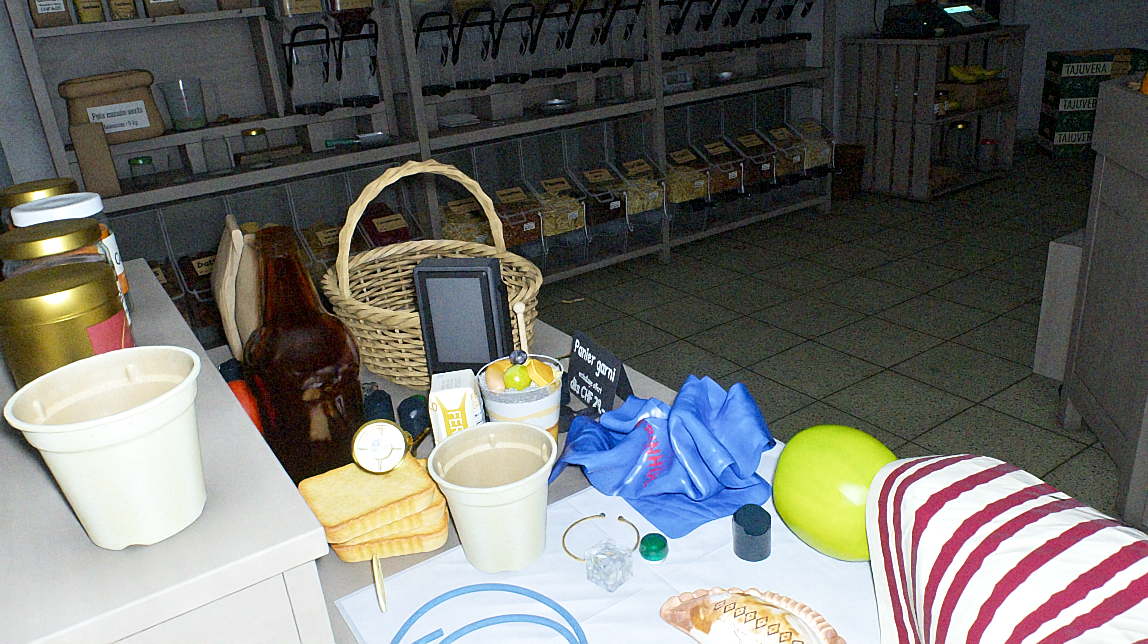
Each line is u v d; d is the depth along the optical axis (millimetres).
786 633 494
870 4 4324
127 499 426
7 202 806
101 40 2483
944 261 3350
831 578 581
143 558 433
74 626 389
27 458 544
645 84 3448
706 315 3027
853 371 2526
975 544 443
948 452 2077
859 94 4413
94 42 2474
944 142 4765
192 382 443
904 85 4048
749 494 676
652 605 571
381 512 608
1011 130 4418
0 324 513
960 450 2081
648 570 605
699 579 592
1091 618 374
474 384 699
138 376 481
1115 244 1827
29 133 2466
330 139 2792
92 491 420
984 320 2792
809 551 610
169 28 2574
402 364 889
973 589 420
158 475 431
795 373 2545
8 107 2420
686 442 652
